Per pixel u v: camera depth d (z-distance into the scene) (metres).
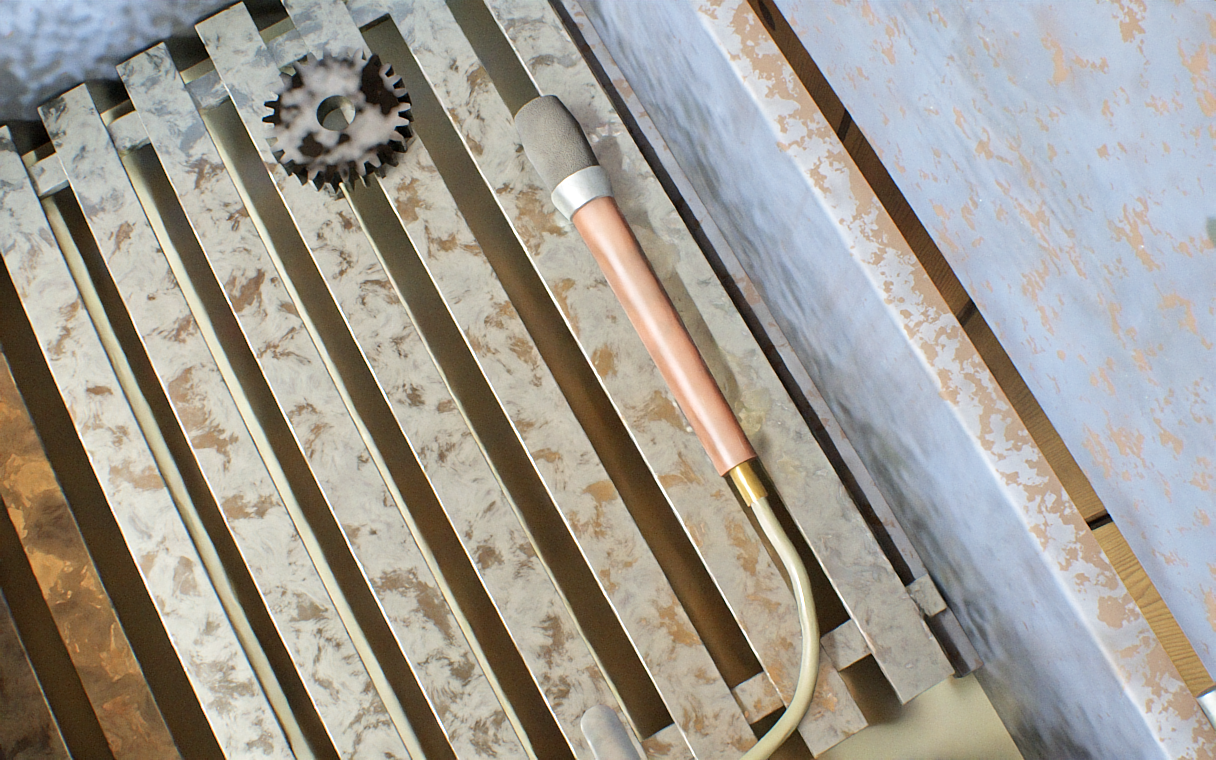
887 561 0.679
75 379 0.711
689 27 0.606
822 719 0.659
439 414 0.703
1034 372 0.522
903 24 0.490
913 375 0.560
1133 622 0.516
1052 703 0.601
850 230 0.561
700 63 0.618
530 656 0.669
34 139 0.786
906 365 0.562
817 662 0.658
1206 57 0.351
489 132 0.745
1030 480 0.532
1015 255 0.494
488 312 0.717
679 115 0.699
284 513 0.690
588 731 0.433
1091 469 0.515
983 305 0.536
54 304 0.722
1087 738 0.578
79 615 0.677
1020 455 0.535
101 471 0.697
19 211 0.737
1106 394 0.480
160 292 0.723
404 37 0.762
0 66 0.711
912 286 0.554
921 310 0.552
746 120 0.598
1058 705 0.595
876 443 0.663
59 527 0.690
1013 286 0.506
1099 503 0.804
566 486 0.692
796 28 0.572
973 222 0.512
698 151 0.698
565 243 0.727
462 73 0.755
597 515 0.688
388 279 0.723
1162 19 0.360
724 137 0.643
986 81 0.457
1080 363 0.487
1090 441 0.506
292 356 0.712
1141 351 0.447
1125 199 0.416
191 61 0.802
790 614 0.673
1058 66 0.415
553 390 0.705
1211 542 0.459
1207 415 0.428
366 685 0.666
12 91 0.735
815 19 0.552
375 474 0.695
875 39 0.514
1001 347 0.829
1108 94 0.399
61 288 0.725
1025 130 0.449
